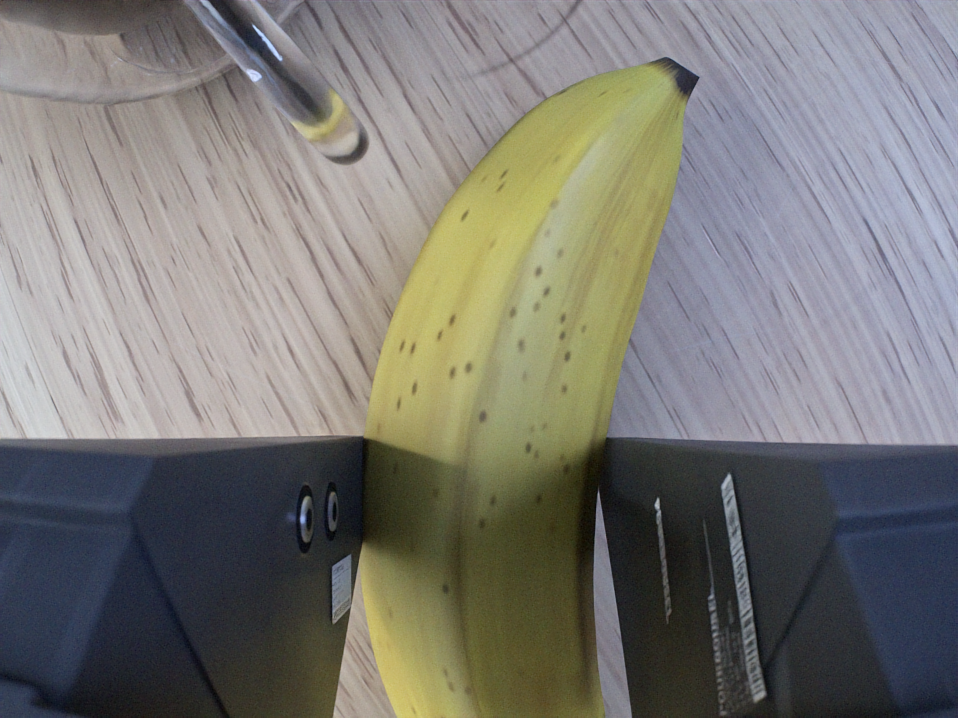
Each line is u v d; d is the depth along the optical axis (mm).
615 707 146
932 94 139
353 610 151
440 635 112
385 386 123
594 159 112
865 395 142
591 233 114
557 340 114
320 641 90
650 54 145
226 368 153
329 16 151
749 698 51
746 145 144
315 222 152
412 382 118
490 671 112
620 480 114
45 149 158
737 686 54
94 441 62
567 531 118
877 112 141
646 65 121
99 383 156
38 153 158
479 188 120
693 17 144
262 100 153
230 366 153
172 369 155
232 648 57
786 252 143
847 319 142
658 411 146
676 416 145
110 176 156
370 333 151
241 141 153
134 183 155
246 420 153
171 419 155
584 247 114
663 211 120
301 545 82
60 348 157
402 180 150
